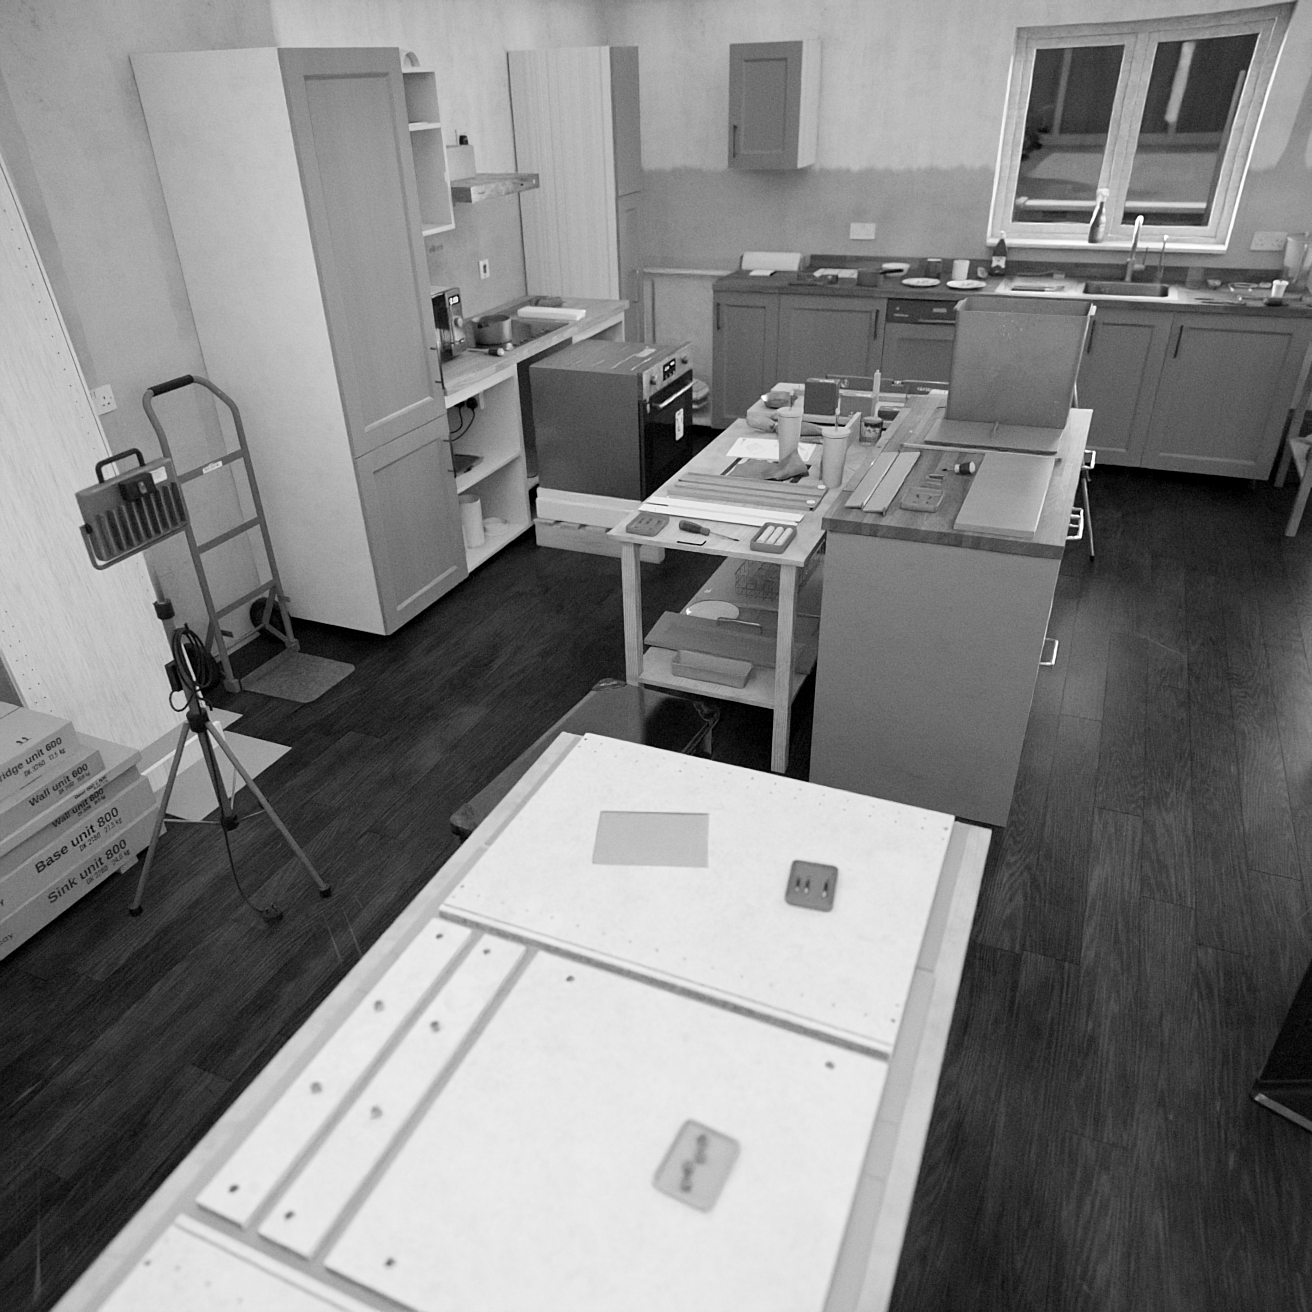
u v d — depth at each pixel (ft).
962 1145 7.113
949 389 11.266
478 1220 4.311
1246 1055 7.663
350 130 11.024
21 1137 7.404
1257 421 16.647
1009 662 9.130
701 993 5.325
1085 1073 7.579
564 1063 4.971
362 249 11.551
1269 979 8.277
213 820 10.519
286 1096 4.867
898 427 11.253
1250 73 16.563
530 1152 4.573
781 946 5.576
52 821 9.044
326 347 11.446
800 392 13.888
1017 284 17.789
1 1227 6.832
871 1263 4.173
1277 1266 6.356
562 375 14.902
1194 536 15.779
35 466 10.124
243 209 10.999
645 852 6.271
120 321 11.148
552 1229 4.267
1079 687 12.159
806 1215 4.283
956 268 18.324
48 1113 7.569
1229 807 10.160
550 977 5.439
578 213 17.577
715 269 21.005
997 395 11.070
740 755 11.180
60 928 9.242
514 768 9.164
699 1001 5.343
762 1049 5.004
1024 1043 7.827
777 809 6.596
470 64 15.950
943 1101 7.416
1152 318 16.516
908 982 5.337
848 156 18.993
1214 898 9.085
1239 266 17.376
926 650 9.400
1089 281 17.908
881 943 5.575
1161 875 9.361
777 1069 4.903
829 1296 4.054
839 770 10.466
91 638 10.906
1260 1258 6.395
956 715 9.606
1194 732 11.287
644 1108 4.744
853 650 9.708
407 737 11.712
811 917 5.757
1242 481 17.694
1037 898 9.157
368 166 11.388
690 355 15.818
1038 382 10.838
